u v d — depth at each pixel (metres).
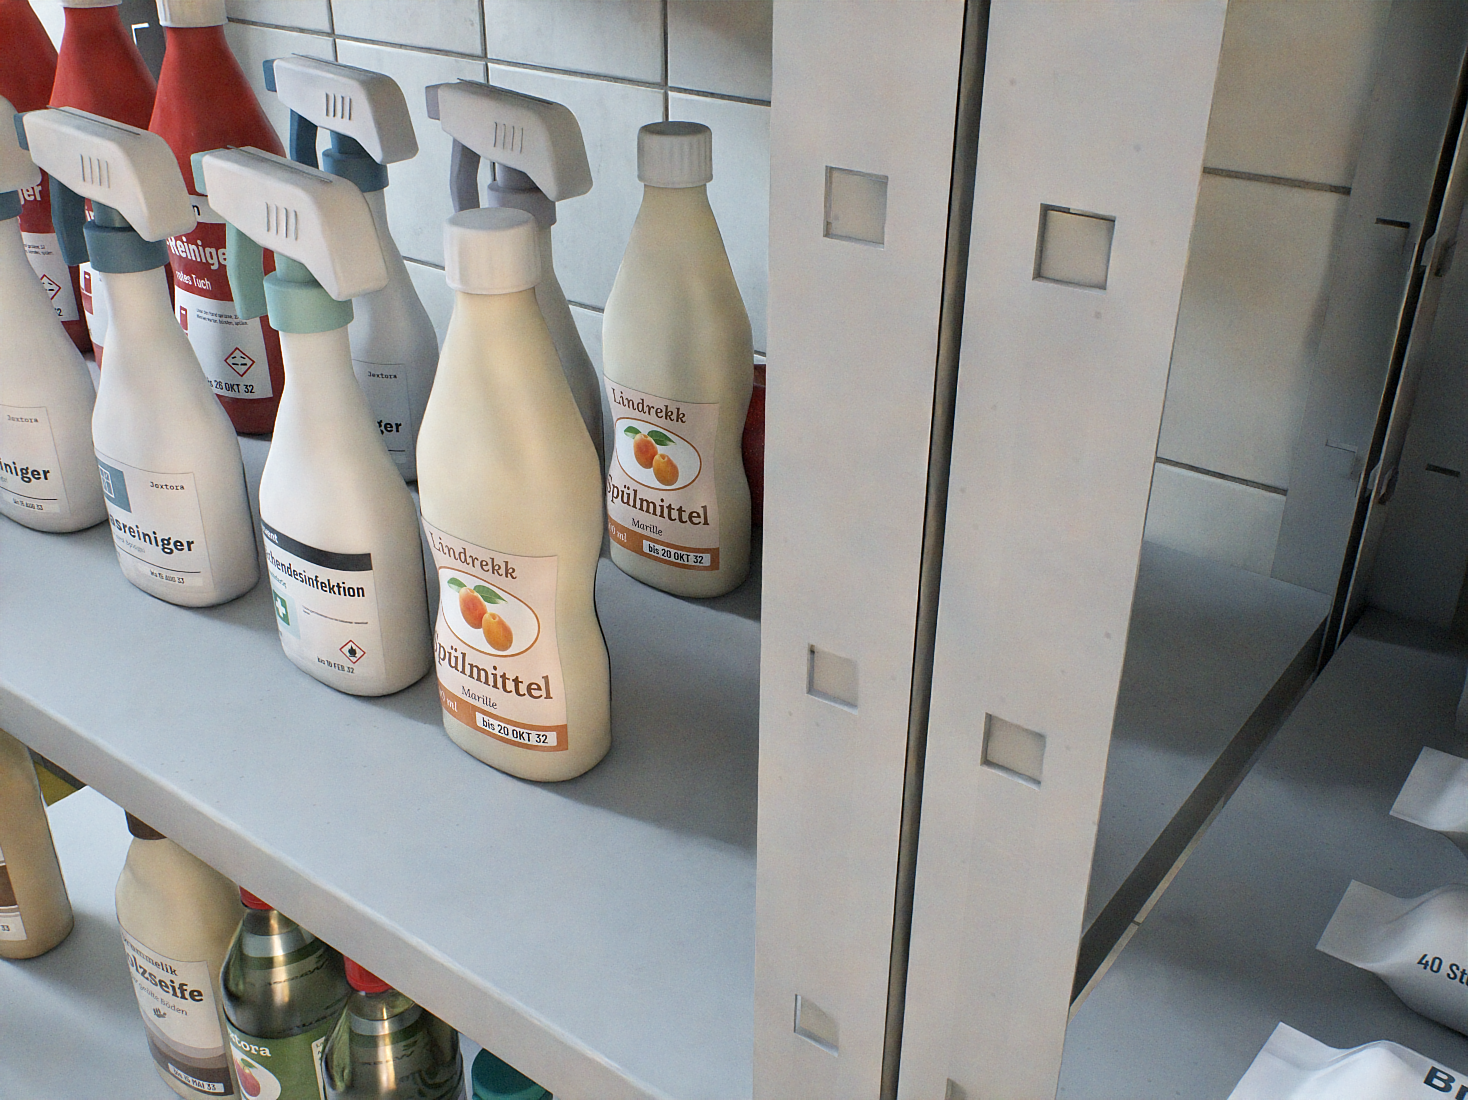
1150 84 0.233
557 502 0.520
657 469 0.687
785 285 0.293
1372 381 0.671
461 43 0.961
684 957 0.495
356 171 0.755
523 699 0.558
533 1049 0.479
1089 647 0.281
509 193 0.692
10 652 0.665
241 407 0.872
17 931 1.068
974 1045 0.343
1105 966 0.920
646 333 0.655
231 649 0.668
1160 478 0.769
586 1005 0.476
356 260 0.547
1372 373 0.670
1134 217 0.243
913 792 0.331
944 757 0.314
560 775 0.574
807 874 0.356
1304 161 0.666
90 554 0.748
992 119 0.252
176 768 0.588
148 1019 0.952
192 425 0.662
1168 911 0.516
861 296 0.282
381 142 0.734
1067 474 0.269
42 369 0.729
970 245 0.264
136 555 0.698
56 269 0.972
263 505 0.619
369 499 0.593
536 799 0.571
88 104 0.864
